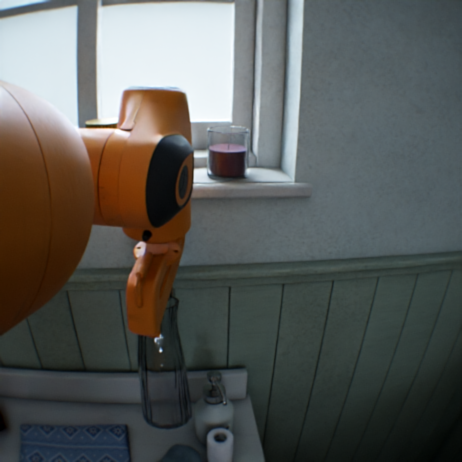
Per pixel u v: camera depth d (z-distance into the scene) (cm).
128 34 65.9
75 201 14.5
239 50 68.4
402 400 91.9
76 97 66.0
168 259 50.5
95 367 73.7
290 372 80.5
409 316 79.2
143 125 36.3
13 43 59.5
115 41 66.0
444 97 61.7
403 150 65.0
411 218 70.8
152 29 66.1
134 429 69.1
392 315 78.1
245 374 75.3
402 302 77.1
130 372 75.2
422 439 103.9
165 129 37.5
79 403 73.7
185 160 37.3
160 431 69.3
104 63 67.5
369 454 101.5
